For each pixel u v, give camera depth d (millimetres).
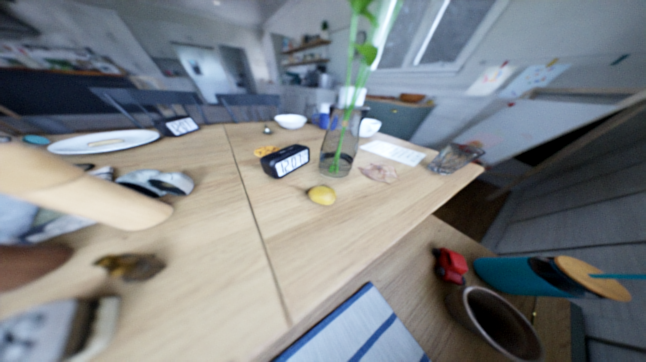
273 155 273
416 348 259
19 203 175
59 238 174
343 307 301
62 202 127
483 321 288
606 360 260
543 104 821
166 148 402
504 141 913
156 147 403
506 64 1103
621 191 583
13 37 2670
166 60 3747
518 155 1018
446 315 305
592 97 897
